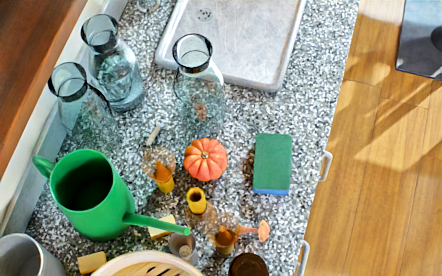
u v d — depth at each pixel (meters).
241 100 1.145
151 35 1.224
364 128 2.099
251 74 1.165
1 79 0.546
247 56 1.184
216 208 1.052
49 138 1.063
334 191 2.002
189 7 1.247
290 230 1.027
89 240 1.038
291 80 1.159
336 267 1.887
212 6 1.245
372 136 2.084
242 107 1.138
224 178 1.076
